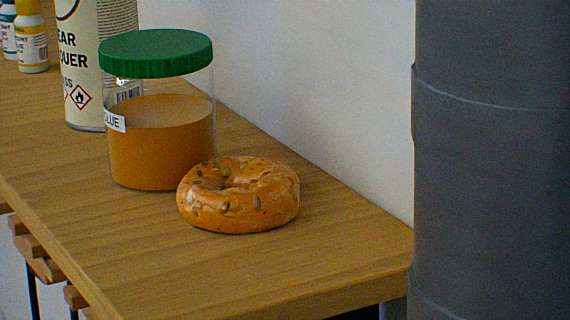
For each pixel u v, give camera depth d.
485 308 0.477
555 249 0.459
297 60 0.925
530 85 0.439
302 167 0.920
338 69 0.871
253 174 0.853
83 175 0.919
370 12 0.816
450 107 0.459
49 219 0.846
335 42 0.867
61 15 0.981
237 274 0.759
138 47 0.871
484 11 0.438
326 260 0.774
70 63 0.991
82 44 0.980
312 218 0.834
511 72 0.439
